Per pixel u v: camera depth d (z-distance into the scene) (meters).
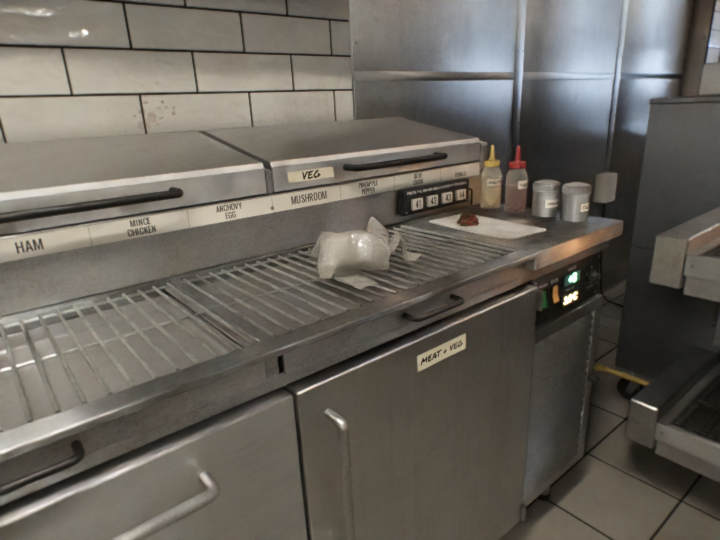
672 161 1.663
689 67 3.219
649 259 1.795
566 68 2.396
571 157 2.610
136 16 1.197
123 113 1.227
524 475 1.272
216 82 1.353
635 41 2.763
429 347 0.878
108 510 0.569
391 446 0.873
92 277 0.887
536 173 2.436
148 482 0.593
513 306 1.025
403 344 0.840
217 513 0.667
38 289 0.838
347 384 0.769
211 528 0.667
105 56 1.174
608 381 2.192
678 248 1.262
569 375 1.319
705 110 1.558
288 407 0.704
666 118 1.647
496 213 1.395
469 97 2.007
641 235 1.797
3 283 0.805
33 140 1.123
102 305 0.890
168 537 0.628
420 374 0.879
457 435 1.000
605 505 1.529
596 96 2.631
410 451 0.912
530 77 2.229
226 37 1.343
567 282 1.187
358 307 0.785
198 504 0.592
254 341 0.689
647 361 1.890
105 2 1.151
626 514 1.493
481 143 1.493
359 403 0.796
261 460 0.695
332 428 0.770
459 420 0.992
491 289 0.983
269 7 1.400
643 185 1.752
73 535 0.550
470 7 1.897
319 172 1.144
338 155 1.173
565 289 1.199
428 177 1.374
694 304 1.715
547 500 1.561
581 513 1.504
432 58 1.832
